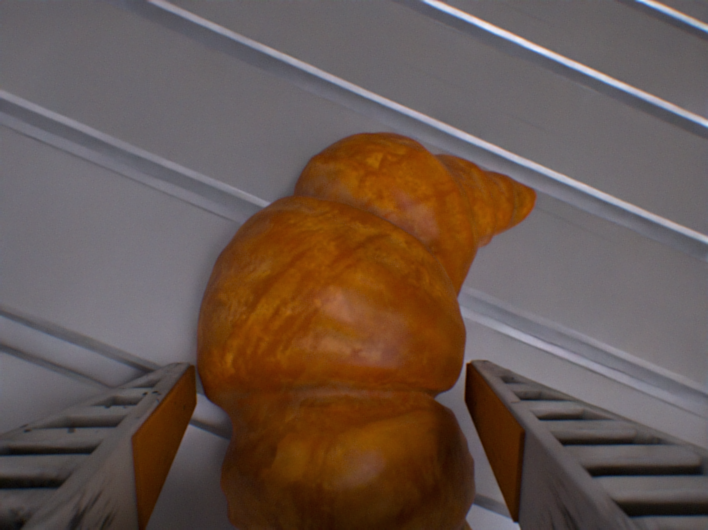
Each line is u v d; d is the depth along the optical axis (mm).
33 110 173
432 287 121
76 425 97
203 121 182
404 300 115
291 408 113
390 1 223
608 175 211
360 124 196
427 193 133
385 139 139
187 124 181
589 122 220
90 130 173
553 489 82
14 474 78
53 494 71
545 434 90
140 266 159
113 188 167
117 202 165
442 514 108
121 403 107
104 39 187
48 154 167
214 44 206
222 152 179
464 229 138
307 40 206
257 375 112
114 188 167
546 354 175
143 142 175
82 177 166
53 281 152
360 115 197
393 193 131
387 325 112
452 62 217
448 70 215
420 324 115
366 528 102
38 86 175
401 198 131
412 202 131
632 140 221
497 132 208
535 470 89
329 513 102
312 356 111
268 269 114
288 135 187
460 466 116
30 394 140
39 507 69
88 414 97
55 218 159
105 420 97
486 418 113
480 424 118
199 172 175
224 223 170
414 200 132
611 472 83
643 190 212
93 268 156
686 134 229
